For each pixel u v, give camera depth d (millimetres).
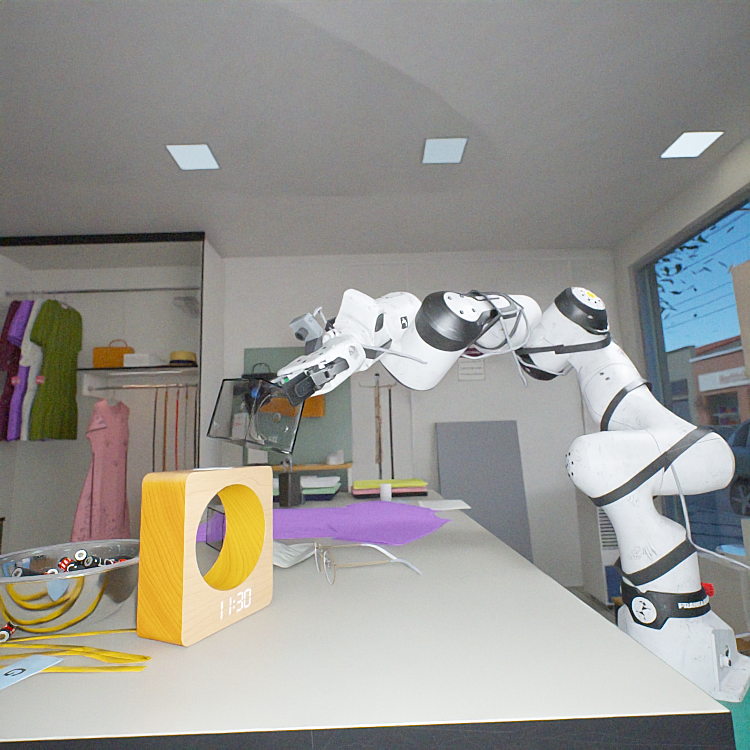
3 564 586
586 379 930
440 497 1710
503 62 1872
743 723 619
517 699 365
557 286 3686
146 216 3004
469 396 3552
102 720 355
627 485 744
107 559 606
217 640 497
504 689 381
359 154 2435
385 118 2172
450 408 3538
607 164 2597
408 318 792
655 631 720
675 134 2357
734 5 1655
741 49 1846
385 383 3562
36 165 2438
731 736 339
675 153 2512
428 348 719
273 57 1811
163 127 2183
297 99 2035
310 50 1785
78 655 471
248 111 2097
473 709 354
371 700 371
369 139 2318
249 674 420
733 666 747
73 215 2961
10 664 456
